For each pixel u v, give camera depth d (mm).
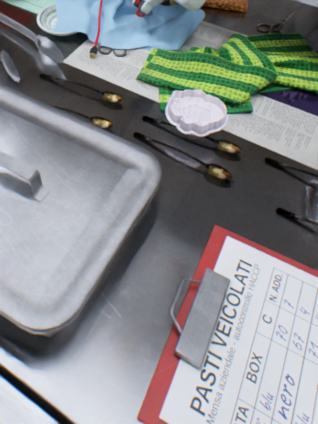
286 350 571
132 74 922
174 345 573
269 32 1023
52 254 605
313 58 939
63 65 940
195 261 650
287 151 789
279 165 769
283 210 707
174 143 798
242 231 684
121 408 531
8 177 688
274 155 784
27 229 629
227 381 547
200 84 874
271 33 1014
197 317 587
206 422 520
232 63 894
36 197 662
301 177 753
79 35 1012
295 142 804
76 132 755
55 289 576
